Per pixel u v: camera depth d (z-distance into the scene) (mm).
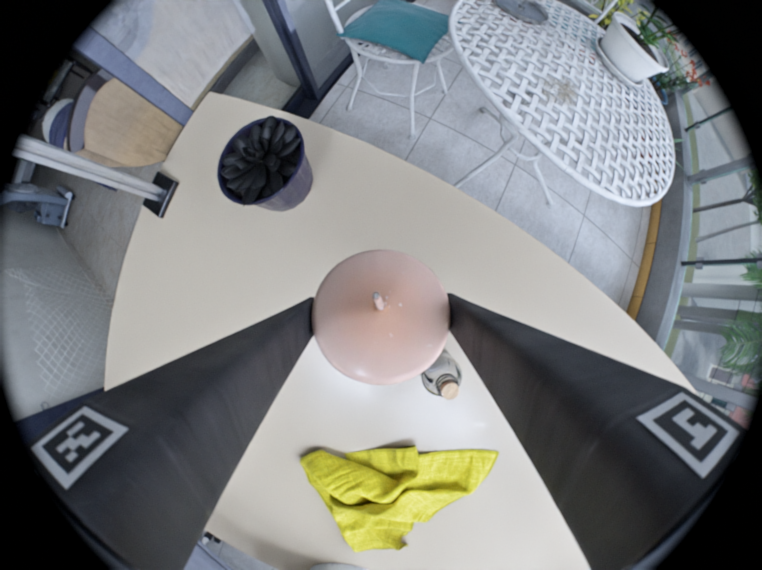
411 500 300
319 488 313
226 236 313
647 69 250
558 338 68
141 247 317
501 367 73
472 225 306
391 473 309
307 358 314
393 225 308
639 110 345
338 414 315
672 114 784
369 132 1044
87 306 865
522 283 306
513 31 350
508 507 314
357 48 602
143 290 319
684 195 740
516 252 305
